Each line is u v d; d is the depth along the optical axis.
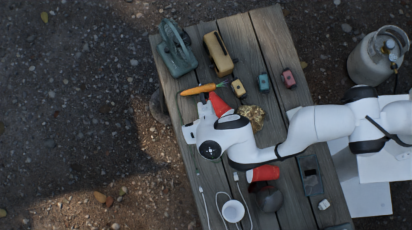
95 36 3.237
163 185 3.094
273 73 2.428
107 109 3.154
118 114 3.158
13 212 3.001
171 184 3.099
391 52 2.996
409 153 2.325
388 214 3.143
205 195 2.298
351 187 3.158
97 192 3.055
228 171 2.326
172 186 3.098
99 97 3.169
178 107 2.365
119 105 3.170
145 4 3.302
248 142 1.916
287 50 2.455
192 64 2.357
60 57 3.199
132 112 3.167
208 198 2.297
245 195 2.311
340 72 3.311
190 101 2.374
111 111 3.155
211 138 1.870
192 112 2.365
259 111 2.359
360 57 3.024
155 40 2.418
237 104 2.388
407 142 2.212
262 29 2.466
